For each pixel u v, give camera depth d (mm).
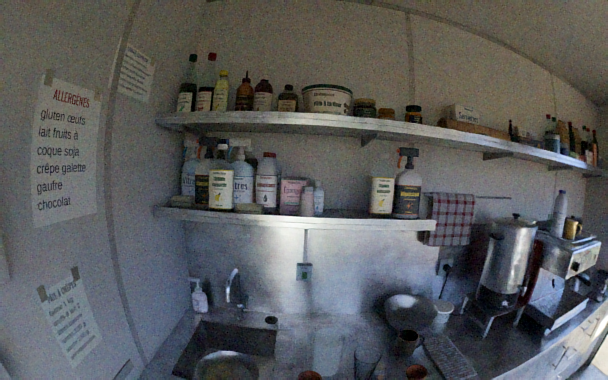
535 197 1067
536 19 624
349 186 1015
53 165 301
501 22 791
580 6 335
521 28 757
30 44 163
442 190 1033
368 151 1004
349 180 1012
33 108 223
